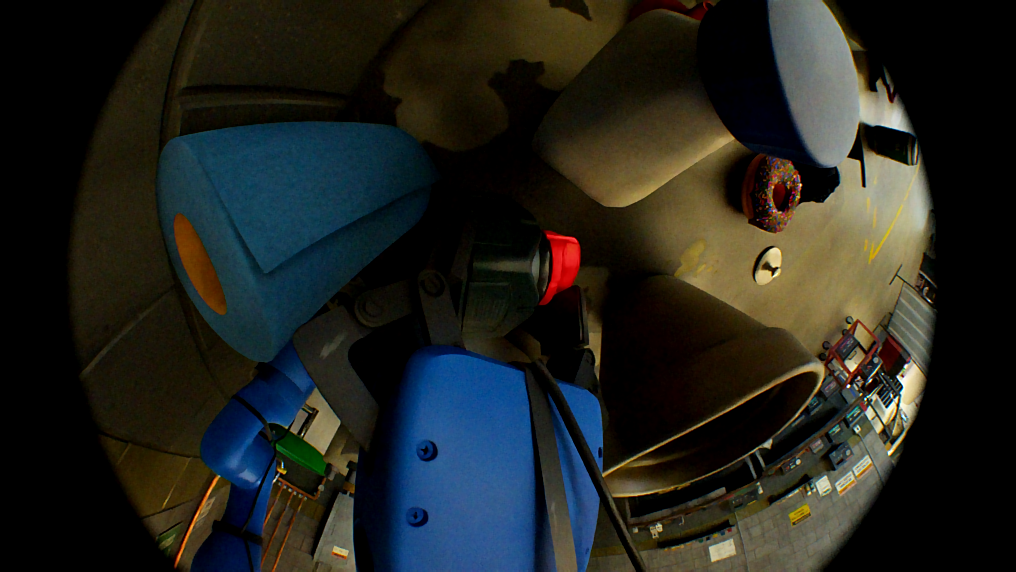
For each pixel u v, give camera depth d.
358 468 0.057
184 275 0.075
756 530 1.071
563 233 0.271
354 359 0.430
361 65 0.176
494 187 0.253
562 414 0.076
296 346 0.051
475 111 0.214
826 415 1.265
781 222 0.172
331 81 0.162
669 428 0.106
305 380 0.292
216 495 0.382
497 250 0.107
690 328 0.159
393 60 0.186
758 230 0.228
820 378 0.079
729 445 0.179
